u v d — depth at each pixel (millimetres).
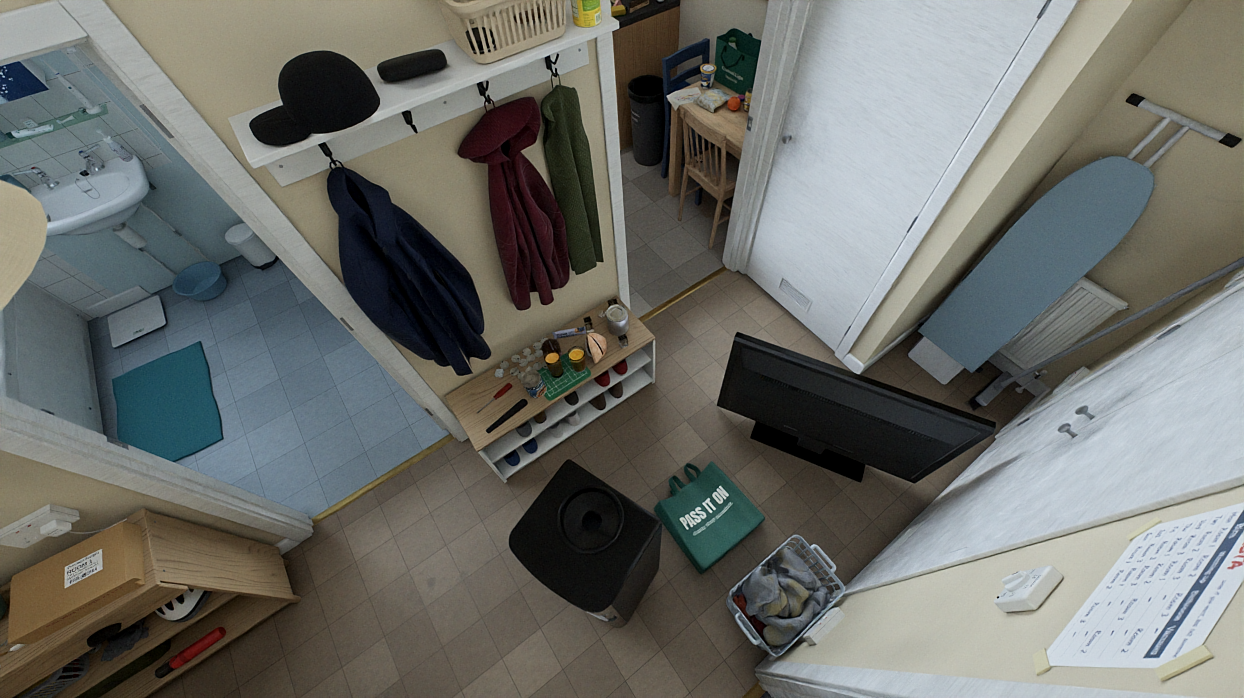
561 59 1433
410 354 1920
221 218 3125
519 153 1522
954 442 1873
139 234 2711
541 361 2290
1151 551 667
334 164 1217
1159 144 1742
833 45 1846
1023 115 1470
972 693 668
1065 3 1258
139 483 1566
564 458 2513
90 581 1445
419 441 2583
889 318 2333
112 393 2786
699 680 1994
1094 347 2276
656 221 3421
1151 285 1976
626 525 1355
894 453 2110
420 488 2448
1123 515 798
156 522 1648
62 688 1680
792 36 1951
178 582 1585
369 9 1097
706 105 2832
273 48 1044
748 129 2370
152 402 2739
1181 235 1821
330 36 1088
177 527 1722
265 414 2690
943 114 1654
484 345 1979
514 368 2244
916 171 1839
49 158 2479
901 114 1772
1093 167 1842
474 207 1628
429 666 2043
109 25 877
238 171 1147
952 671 796
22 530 1416
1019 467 1635
